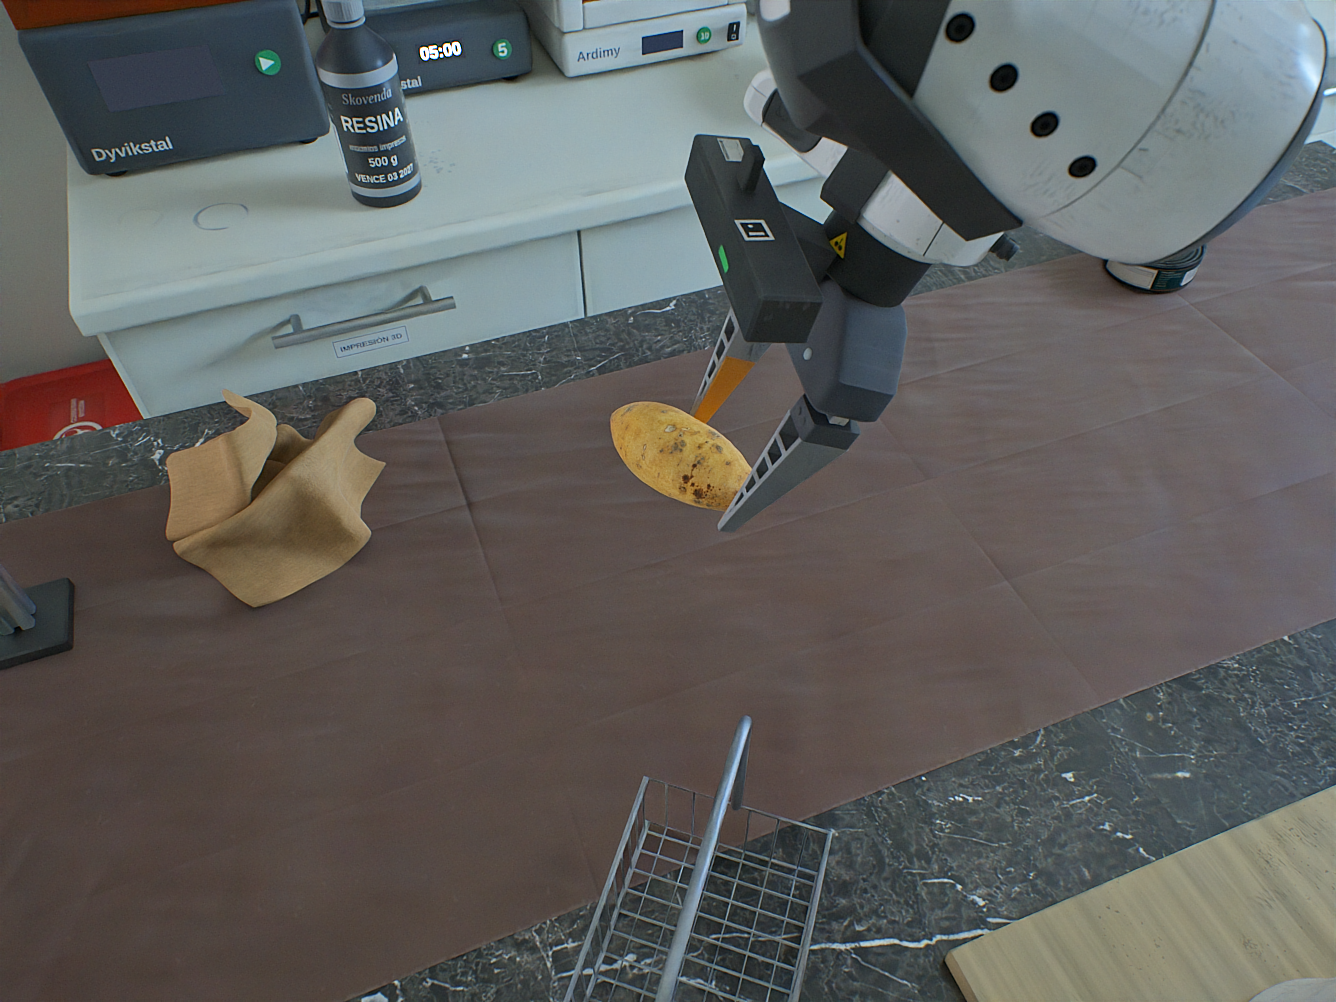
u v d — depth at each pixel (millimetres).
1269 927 539
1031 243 1004
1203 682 657
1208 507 760
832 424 482
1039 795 603
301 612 695
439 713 640
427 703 645
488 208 917
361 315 956
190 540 704
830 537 741
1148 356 882
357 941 546
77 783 609
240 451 690
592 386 857
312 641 678
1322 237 1005
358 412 754
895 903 559
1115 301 937
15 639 667
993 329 909
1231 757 620
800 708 642
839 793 603
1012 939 533
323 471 711
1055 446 806
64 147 1254
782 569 720
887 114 289
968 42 274
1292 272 966
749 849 580
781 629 684
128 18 860
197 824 591
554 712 641
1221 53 287
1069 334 904
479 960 539
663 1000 378
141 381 917
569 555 729
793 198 1058
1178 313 924
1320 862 563
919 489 774
